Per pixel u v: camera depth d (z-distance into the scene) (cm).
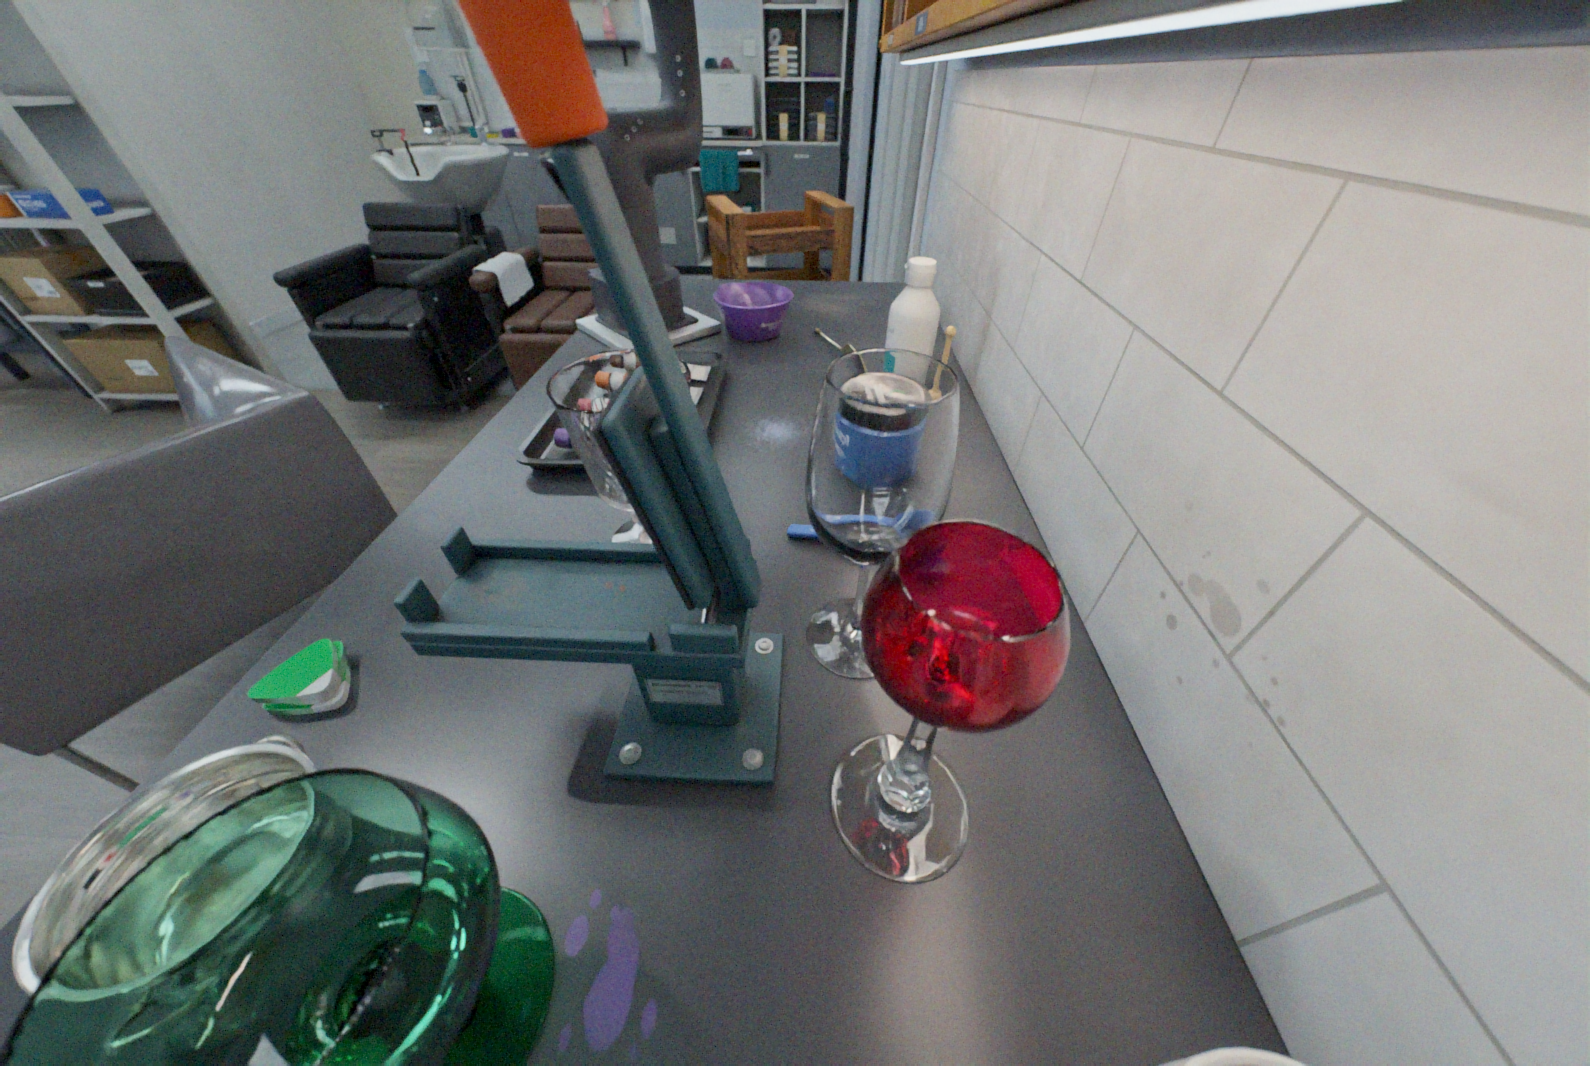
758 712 34.5
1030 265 53.5
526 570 30.6
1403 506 19.3
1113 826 30.1
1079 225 43.8
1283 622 24.0
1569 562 15.1
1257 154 26.2
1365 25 22.0
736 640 25.6
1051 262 48.8
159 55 268.2
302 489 115.3
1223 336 28.0
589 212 15.7
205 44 288.0
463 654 27.1
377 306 230.3
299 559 119.1
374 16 360.0
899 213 189.0
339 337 216.2
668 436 21.0
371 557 46.6
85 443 228.9
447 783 31.8
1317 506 22.6
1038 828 30.0
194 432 99.5
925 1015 24.0
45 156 184.6
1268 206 25.5
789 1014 24.0
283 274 210.2
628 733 33.4
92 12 243.1
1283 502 24.2
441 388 233.7
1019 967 25.3
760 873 28.3
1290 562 23.7
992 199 65.8
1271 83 25.5
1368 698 20.3
